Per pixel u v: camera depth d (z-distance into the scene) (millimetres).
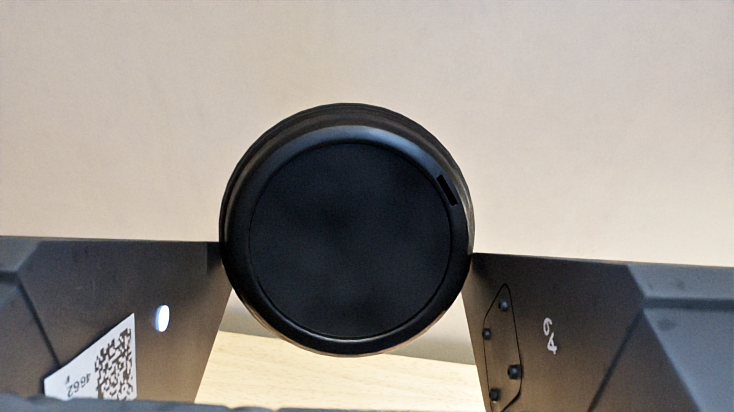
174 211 343
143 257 82
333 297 122
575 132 261
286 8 228
